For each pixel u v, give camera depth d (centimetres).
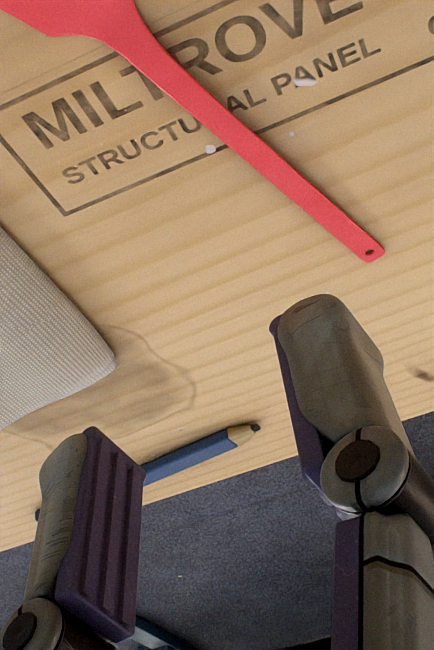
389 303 38.6
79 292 35.1
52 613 12.1
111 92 27.6
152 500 50.7
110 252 33.5
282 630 307.7
